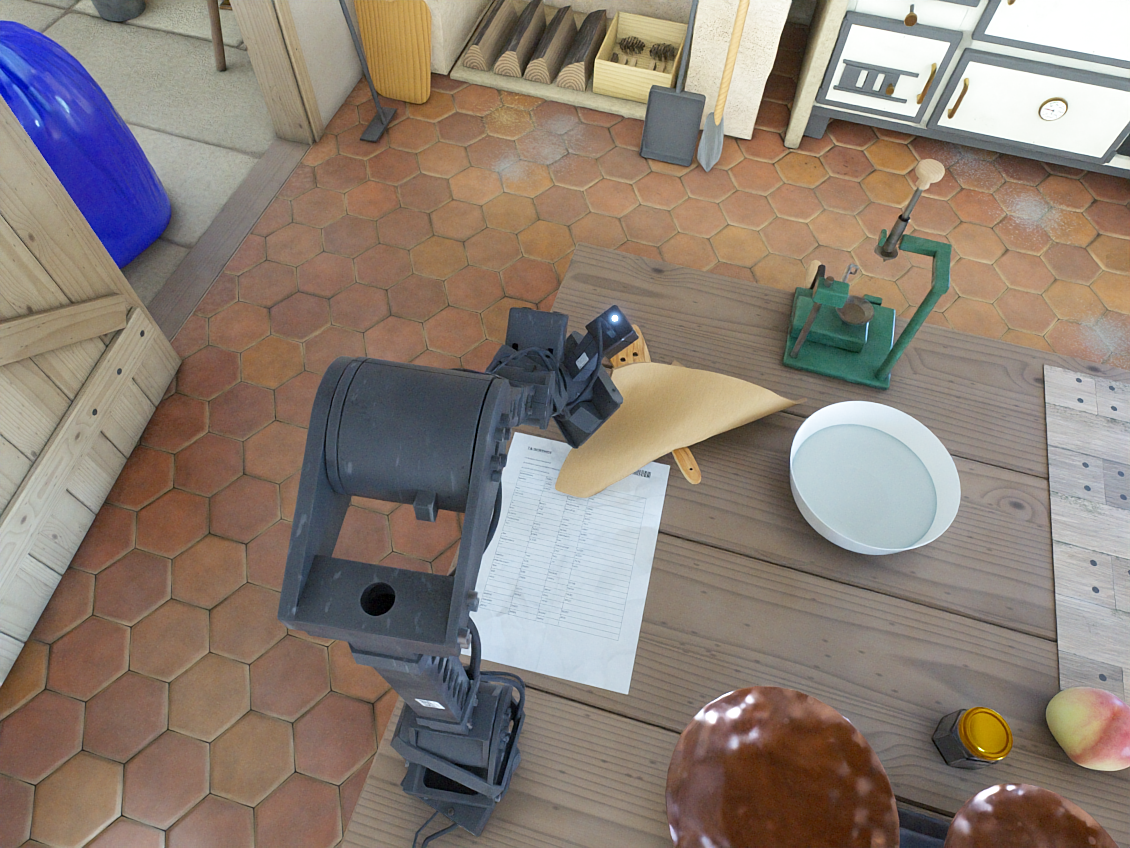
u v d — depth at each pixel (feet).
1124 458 3.348
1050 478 3.282
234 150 7.910
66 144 5.995
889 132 8.392
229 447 6.057
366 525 5.748
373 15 7.734
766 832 2.186
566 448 3.282
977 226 7.668
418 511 1.166
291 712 5.036
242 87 8.413
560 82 8.459
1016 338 6.925
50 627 5.272
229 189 7.578
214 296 6.856
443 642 1.122
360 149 7.945
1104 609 2.982
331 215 7.433
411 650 1.188
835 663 2.841
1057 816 2.232
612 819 2.546
